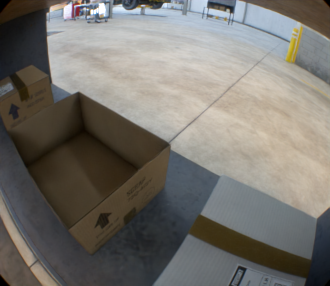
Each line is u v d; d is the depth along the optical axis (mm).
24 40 810
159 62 2192
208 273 264
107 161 708
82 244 375
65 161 679
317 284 255
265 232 324
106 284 385
